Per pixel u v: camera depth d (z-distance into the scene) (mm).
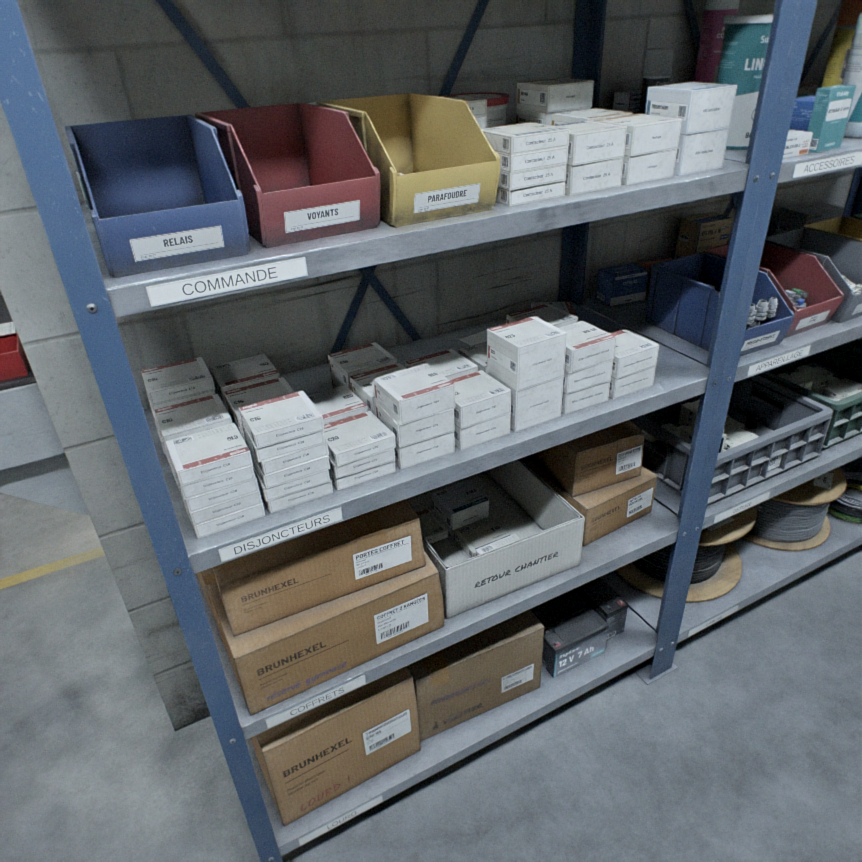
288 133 950
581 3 1259
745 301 1178
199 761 1537
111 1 935
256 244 797
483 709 1467
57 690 1718
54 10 911
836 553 1873
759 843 1339
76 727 1625
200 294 730
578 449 1318
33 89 583
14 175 972
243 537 902
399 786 1355
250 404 944
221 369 1093
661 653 1634
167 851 1372
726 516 1487
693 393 1231
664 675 1681
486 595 1254
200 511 887
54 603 1980
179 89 1021
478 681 1411
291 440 905
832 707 1588
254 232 807
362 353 1191
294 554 1033
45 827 1424
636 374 1176
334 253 783
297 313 1274
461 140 903
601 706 1615
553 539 1266
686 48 1421
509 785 1460
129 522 1303
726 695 1627
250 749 1426
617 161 952
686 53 1426
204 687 985
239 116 910
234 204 719
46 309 1069
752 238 1112
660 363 1285
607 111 1074
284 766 1205
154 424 1166
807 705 1595
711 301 1280
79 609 1956
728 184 1035
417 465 1028
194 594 903
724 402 1285
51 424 1249
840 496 1971
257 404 943
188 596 899
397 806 1431
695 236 1568
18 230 1004
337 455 948
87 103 974
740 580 1782
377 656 1168
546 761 1503
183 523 931
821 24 1568
